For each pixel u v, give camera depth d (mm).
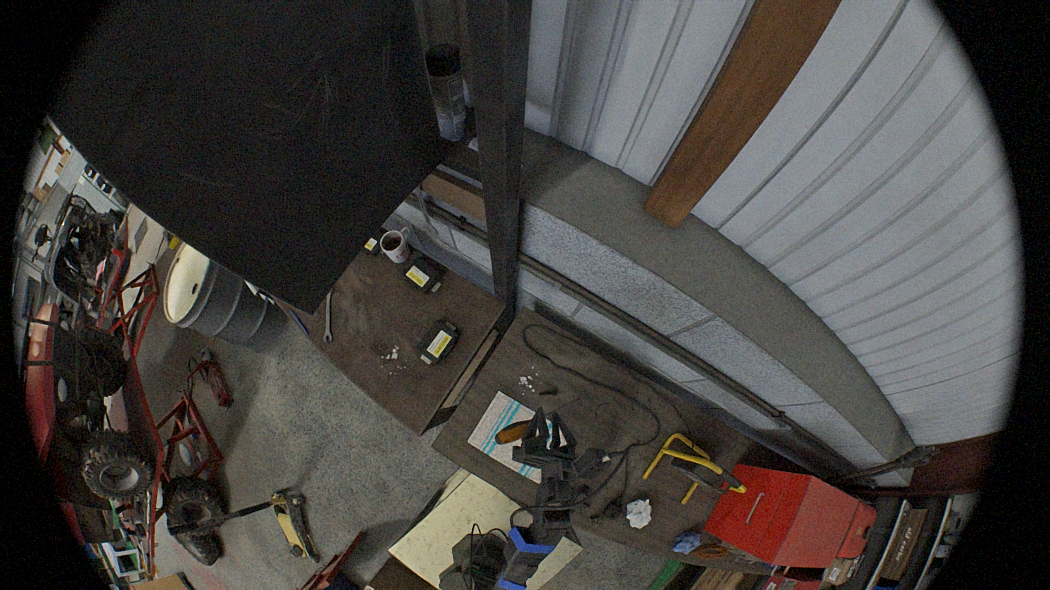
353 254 342
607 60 374
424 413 793
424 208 731
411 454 1516
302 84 154
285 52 120
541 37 386
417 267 923
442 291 929
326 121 200
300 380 1618
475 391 815
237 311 1250
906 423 304
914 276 184
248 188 163
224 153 125
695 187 415
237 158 139
